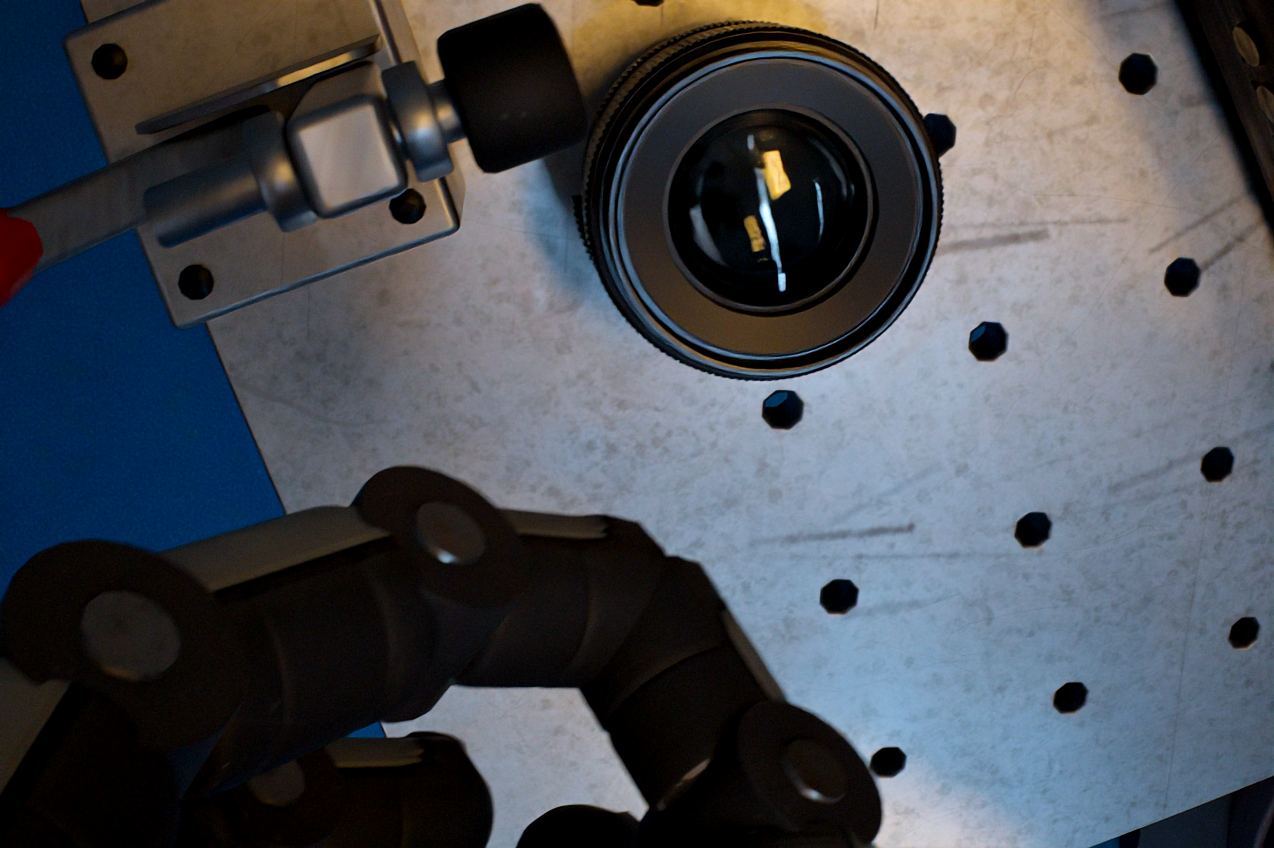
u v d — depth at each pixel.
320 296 0.322
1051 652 0.370
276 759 0.108
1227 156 0.331
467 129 0.176
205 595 0.103
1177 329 0.344
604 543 0.137
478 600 0.121
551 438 0.338
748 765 0.125
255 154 0.173
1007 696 0.373
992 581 0.361
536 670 0.131
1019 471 0.352
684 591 0.138
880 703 0.370
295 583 0.109
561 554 0.132
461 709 0.359
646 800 0.134
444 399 0.333
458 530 0.125
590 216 0.275
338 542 0.115
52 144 1.046
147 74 0.257
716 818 0.126
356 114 0.168
